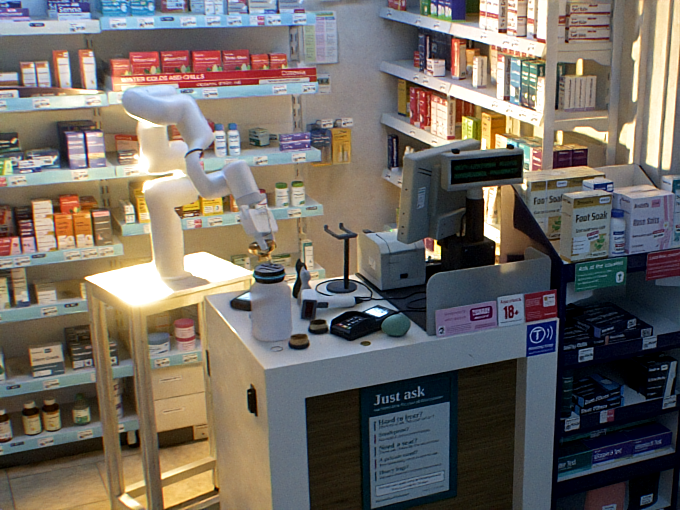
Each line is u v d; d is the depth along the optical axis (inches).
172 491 157.14
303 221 182.11
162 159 130.85
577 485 132.42
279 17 157.54
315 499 116.17
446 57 170.86
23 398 168.65
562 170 131.88
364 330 114.13
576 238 121.21
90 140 151.28
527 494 127.22
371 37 178.13
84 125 155.46
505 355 119.23
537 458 126.19
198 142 124.48
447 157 116.28
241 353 113.19
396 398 116.80
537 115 137.51
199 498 155.51
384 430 117.37
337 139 176.68
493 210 154.19
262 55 158.59
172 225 133.30
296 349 110.66
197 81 155.16
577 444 135.23
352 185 184.90
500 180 120.15
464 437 123.08
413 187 117.46
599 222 122.12
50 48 154.67
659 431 139.23
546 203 127.92
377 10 177.15
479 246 120.99
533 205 127.12
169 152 131.48
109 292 131.06
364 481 117.94
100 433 164.70
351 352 110.32
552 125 137.14
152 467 135.46
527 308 119.20
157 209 131.94
